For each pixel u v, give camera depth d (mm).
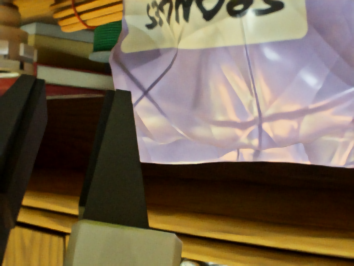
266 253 306
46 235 442
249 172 638
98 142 109
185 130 224
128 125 110
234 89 196
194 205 383
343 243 275
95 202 95
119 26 459
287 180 605
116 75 227
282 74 187
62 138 871
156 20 218
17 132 107
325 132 205
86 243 84
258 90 193
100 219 92
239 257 316
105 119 113
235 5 183
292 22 186
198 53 193
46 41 523
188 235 355
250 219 319
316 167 583
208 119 212
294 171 600
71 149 855
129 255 85
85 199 101
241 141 214
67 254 84
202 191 503
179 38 200
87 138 829
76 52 548
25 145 109
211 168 674
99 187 97
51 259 437
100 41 463
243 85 193
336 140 214
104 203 95
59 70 504
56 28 532
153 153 262
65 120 867
